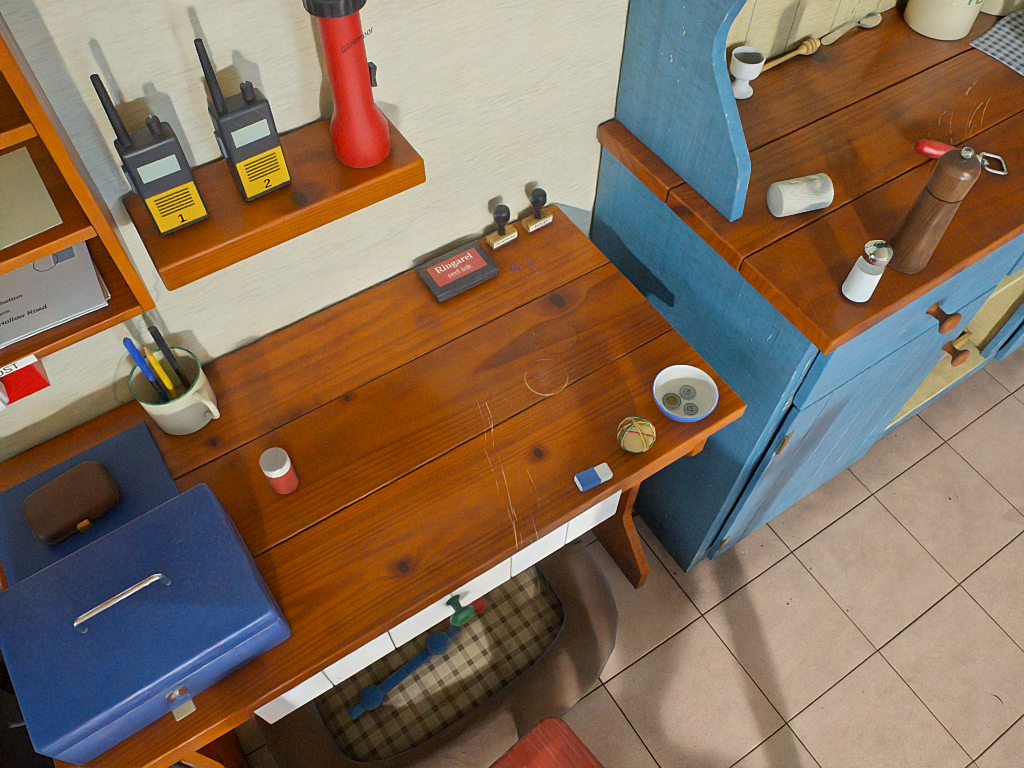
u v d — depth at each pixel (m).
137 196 0.807
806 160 1.107
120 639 0.762
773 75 1.219
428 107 0.955
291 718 1.393
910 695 1.538
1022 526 1.739
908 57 1.251
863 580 1.671
